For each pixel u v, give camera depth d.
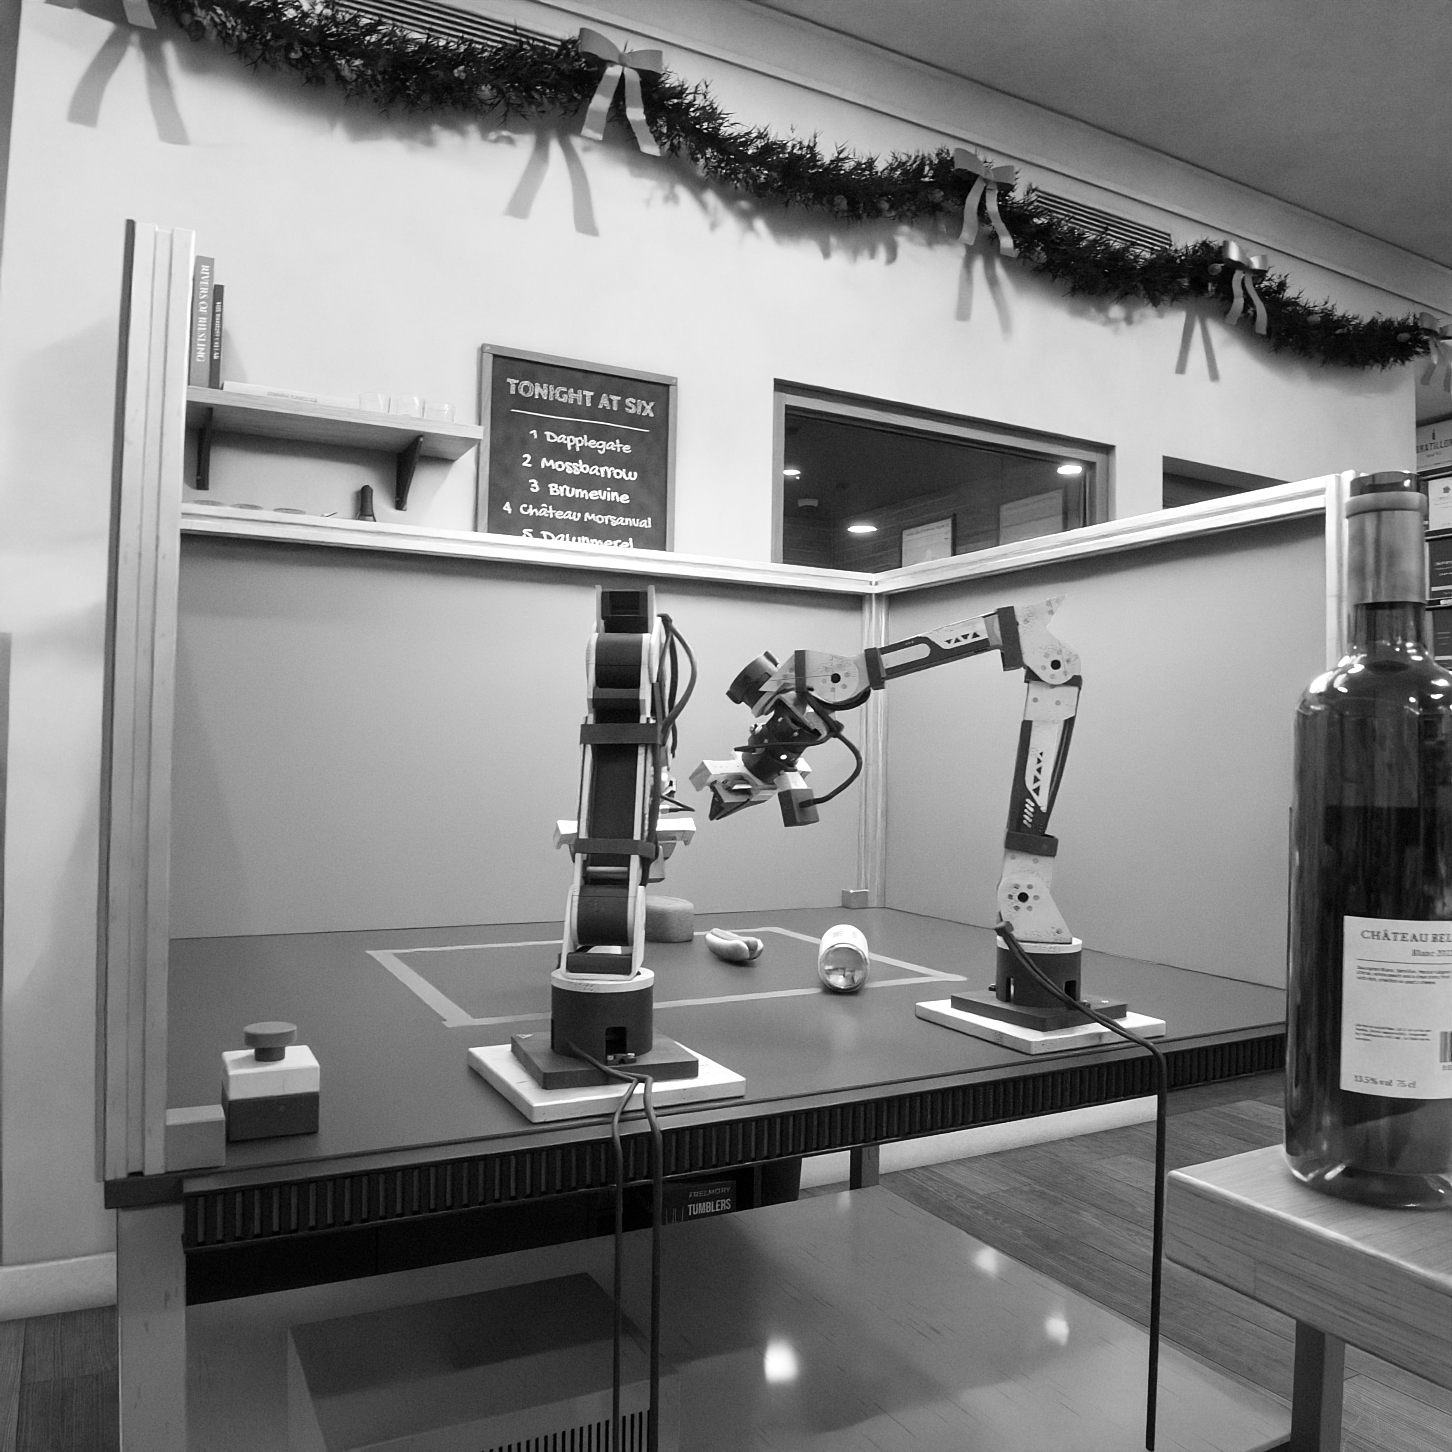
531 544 2.026
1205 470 3.756
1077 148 3.370
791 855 2.307
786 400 2.986
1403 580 0.472
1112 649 1.836
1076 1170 3.073
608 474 2.709
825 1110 1.021
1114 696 1.830
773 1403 1.517
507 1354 1.312
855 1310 1.786
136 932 0.805
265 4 2.250
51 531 2.183
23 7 2.157
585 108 2.704
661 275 2.791
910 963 1.718
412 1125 0.930
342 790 1.911
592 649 1.165
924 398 3.154
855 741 2.380
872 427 3.141
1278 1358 2.074
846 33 2.921
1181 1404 1.514
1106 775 1.841
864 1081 1.086
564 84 2.551
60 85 2.189
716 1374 1.589
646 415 2.756
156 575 0.807
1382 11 2.731
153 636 0.806
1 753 2.138
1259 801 1.588
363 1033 1.229
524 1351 1.320
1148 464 3.553
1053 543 1.905
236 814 1.834
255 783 1.848
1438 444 5.978
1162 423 3.586
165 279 0.818
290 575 1.877
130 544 0.799
